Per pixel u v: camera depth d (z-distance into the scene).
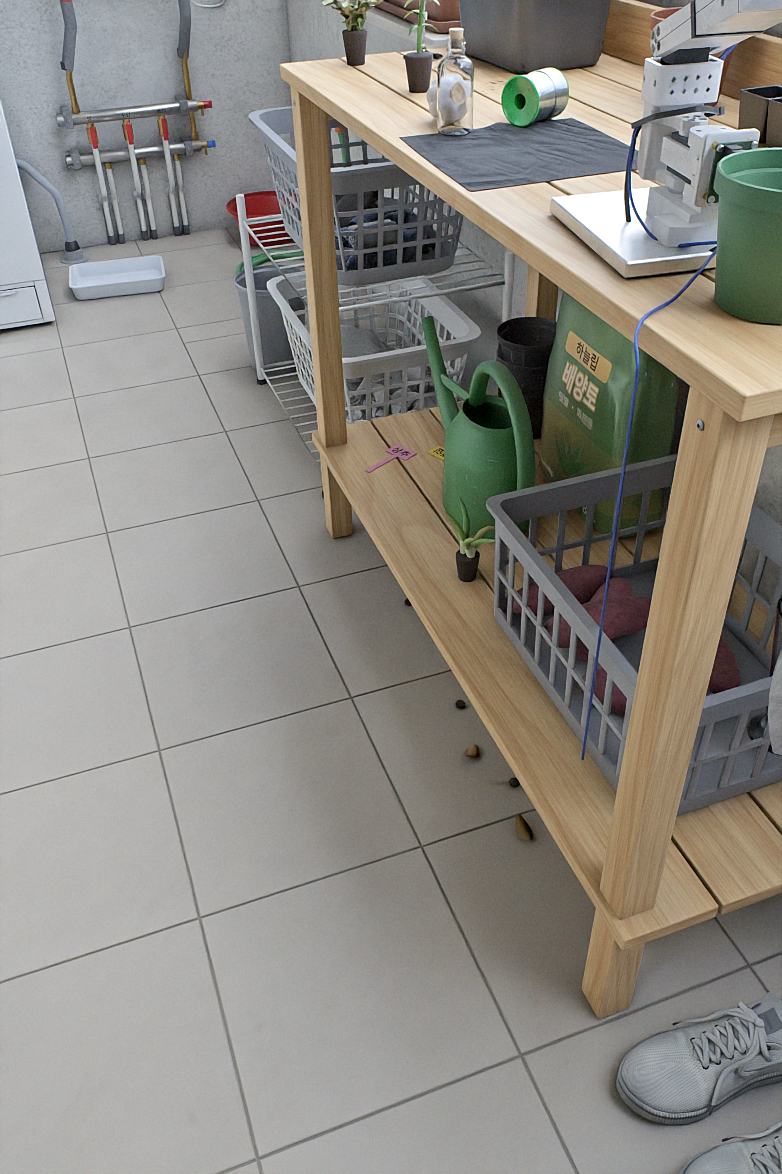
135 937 1.214
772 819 1.088
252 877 1.277
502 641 1.326
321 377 1.654
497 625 1.352
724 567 0.724
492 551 1.486
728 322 0.683
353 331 2.184
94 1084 1.074
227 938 1.209
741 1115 1.033
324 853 1.304
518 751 1.172
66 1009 1.142
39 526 1.919
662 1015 1.120
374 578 1.765
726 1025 1.031
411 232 1.894
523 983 1.154
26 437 2.195
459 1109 1.045
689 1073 1.019
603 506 1.474
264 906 1.243
